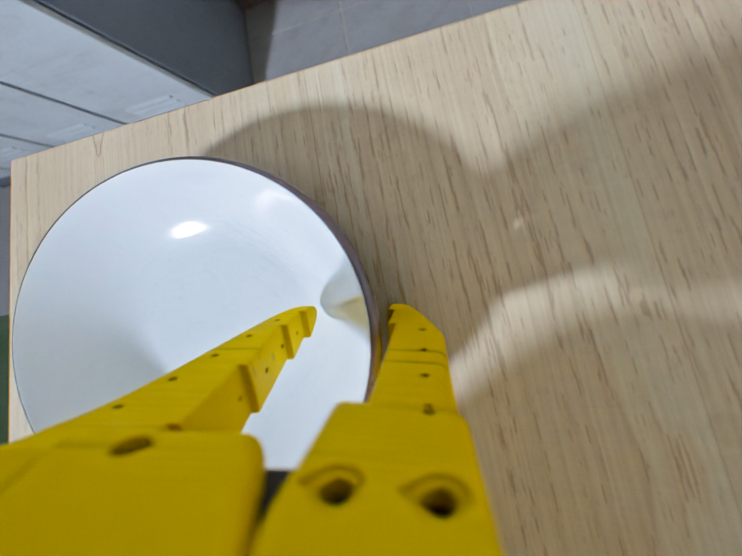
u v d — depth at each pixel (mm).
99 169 178
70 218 133
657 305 100
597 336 103
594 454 100
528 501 104
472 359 113
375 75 136
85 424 58
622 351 101
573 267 107
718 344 94
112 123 1008
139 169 123
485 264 115
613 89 109
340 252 97
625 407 99
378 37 997
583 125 111
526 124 116
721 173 99
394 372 73
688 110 103
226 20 1060
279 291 129
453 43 127
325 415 102
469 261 117
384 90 134
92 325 143
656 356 98
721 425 92
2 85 788
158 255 146
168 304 144
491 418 109
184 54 873
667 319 99
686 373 96
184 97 916
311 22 1075
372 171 131
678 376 96
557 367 105
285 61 1088
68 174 185
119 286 146
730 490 90
